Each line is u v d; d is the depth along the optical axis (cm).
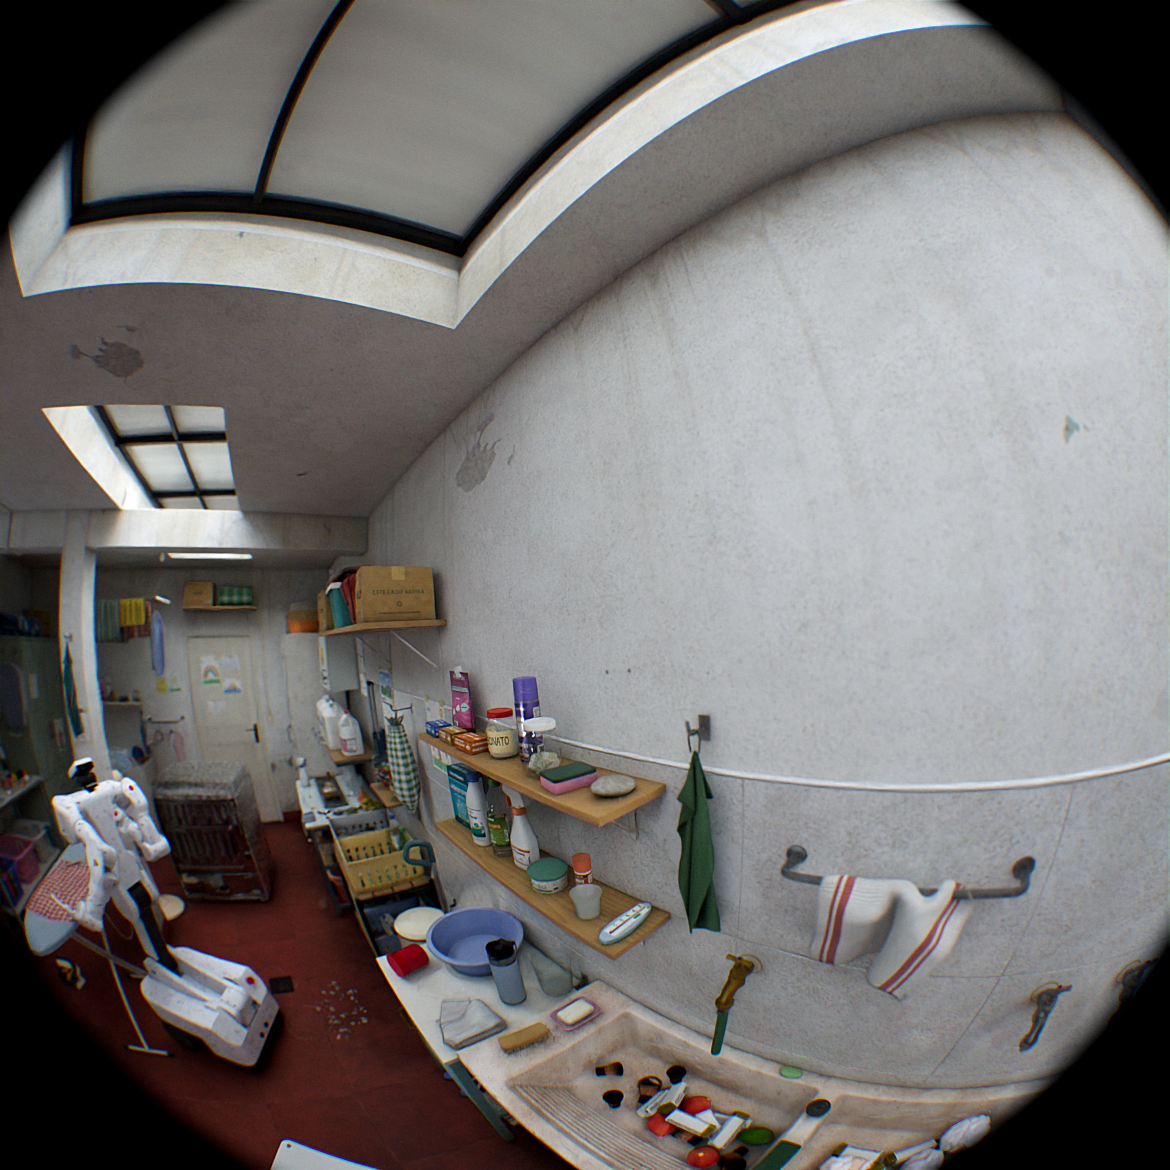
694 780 61.8
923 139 23.9
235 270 51.3
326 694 302.0
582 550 88.3
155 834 82.2
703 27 24.6
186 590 267.4
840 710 48.9
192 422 133.5
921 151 25.6
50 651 136.8
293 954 131.2
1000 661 32.7
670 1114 34.0
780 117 32.9
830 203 42.2
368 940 162.7
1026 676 29.6
